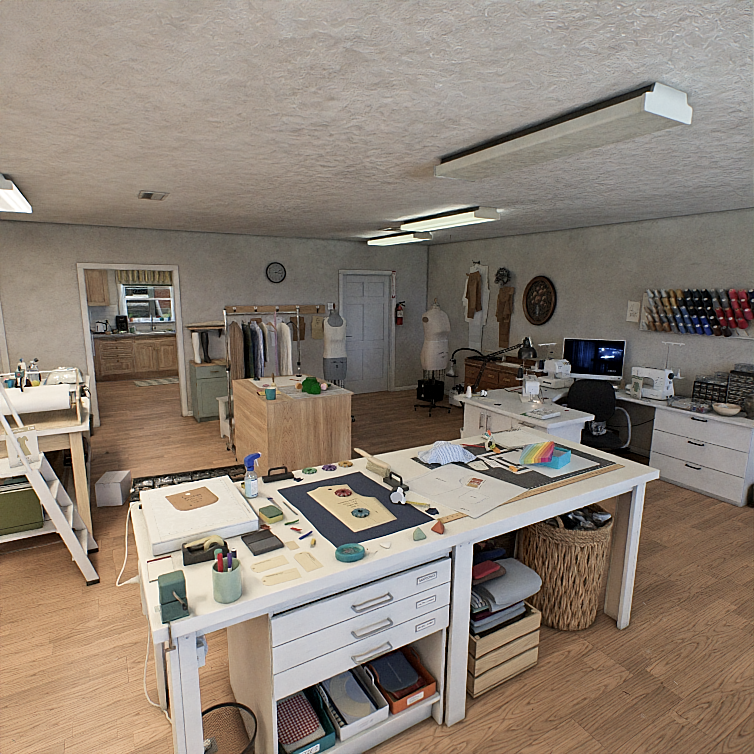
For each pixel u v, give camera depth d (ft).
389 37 4.632
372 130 7.400
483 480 7.595
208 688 7.320
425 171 10.011
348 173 10.236
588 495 7.223
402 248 26.865
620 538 8.650
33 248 18.611
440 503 6.812
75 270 19.408
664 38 4.615
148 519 5.916
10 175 10.644
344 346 21.140
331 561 5.361
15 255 18.371
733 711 6.984
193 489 6.778
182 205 14.502
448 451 8.295
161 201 13.831
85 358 20.094
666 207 14.266
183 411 22.395
